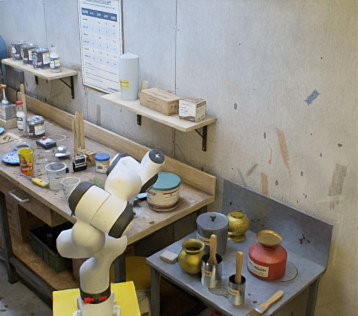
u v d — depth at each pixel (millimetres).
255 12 2147
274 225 2352
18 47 3378
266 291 2064
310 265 2229
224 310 1963
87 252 1679
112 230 1555
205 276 2064
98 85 3095
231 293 1968
